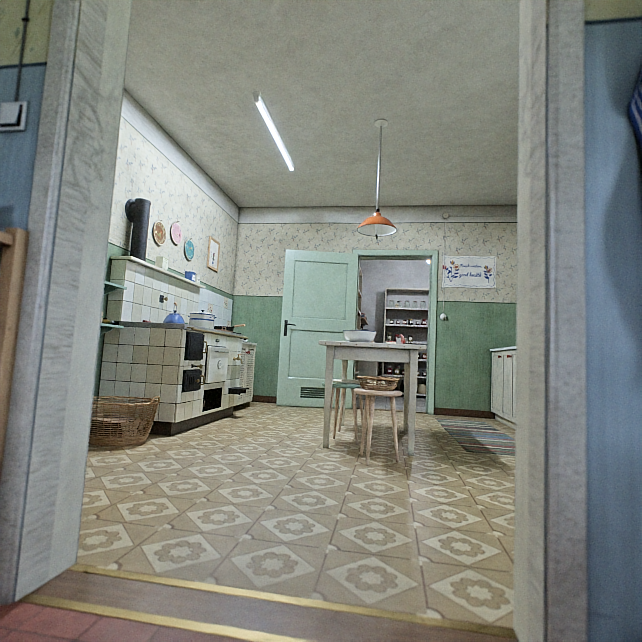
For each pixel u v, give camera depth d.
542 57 0.958
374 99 3.377
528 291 0.996
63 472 1.156
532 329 0.959
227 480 2.087
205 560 1.271
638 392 0.841
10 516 1.023
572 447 0.835
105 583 1.119
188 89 3.373
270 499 1.843
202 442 2.940
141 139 3.650
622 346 0.854
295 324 5.434
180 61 3.052
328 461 2.582
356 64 2.989
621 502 0.827
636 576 0.811
